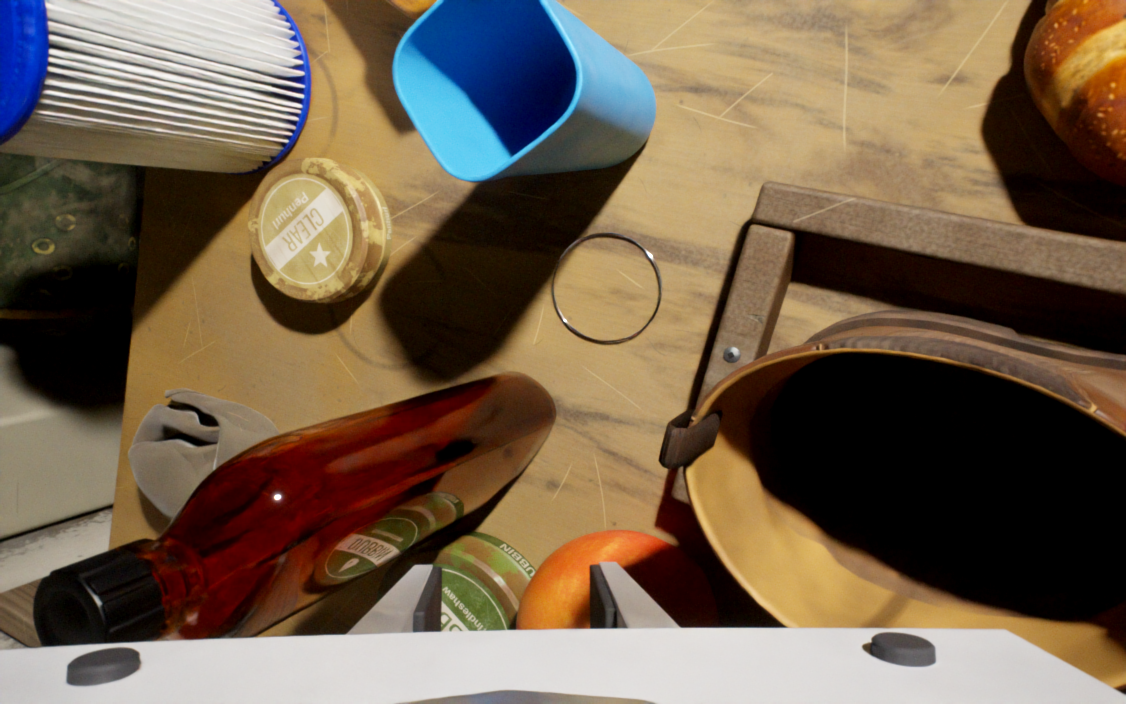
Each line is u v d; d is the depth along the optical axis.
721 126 0.343
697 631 0.096
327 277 0.423
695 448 0.214
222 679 0.083
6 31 0.324
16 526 0.605
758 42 0.332
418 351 0.432
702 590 0.338
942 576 0.248
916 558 0.256
